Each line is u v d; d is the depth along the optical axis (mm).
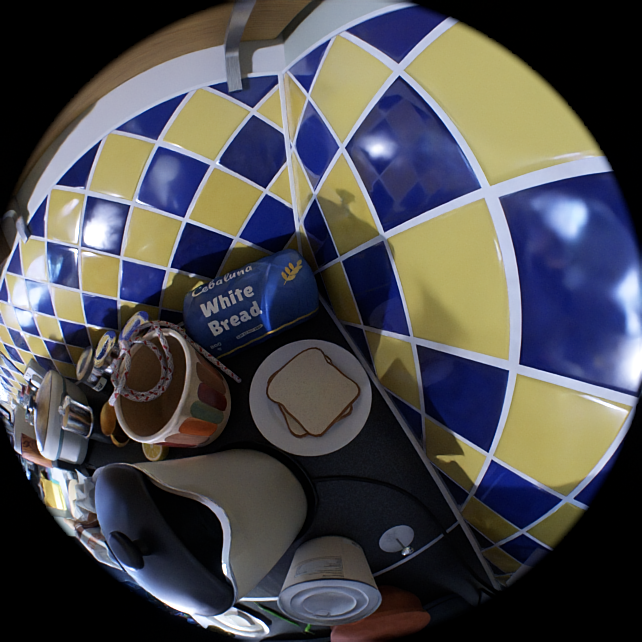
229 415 249
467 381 114
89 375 188
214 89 96
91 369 195
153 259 248
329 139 140
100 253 169
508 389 77
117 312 260
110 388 243
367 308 235
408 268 141
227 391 262
